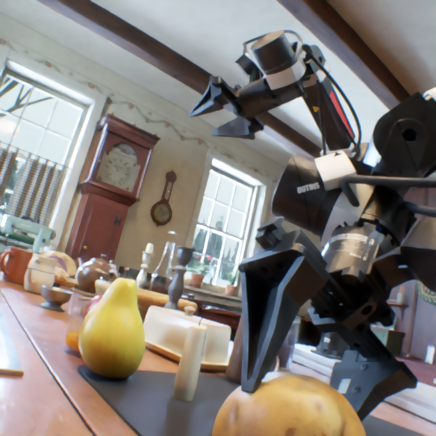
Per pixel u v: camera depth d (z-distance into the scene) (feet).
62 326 1.791
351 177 0.918
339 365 0.887
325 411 0.554
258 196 14.672
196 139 12.596
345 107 9.941
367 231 0.871
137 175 10.210
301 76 1.904
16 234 8.698
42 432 0.642
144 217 11.241
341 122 2.151
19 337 1.308
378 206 0.929
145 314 2.620
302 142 12.187
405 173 0.906
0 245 7.715
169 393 1.111
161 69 9.347
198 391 1.214
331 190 0.966
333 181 0.941
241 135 2.265
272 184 14.831
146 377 1.236
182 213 12.109
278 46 1.791
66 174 10.081
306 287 0.681
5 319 1.474
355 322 0.763
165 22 8.127
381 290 0.787
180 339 1.722
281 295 0.678
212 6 7.329
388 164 0.923
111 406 0.880
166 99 11.862
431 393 1.495
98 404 0.875
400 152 0.924
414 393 1.490
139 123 11.255
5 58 8.717
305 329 15.760
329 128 2.318
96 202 9.481
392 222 0.905
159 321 1.871
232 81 10.035
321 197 0.965
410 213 0.981
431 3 5.877
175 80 10.594
